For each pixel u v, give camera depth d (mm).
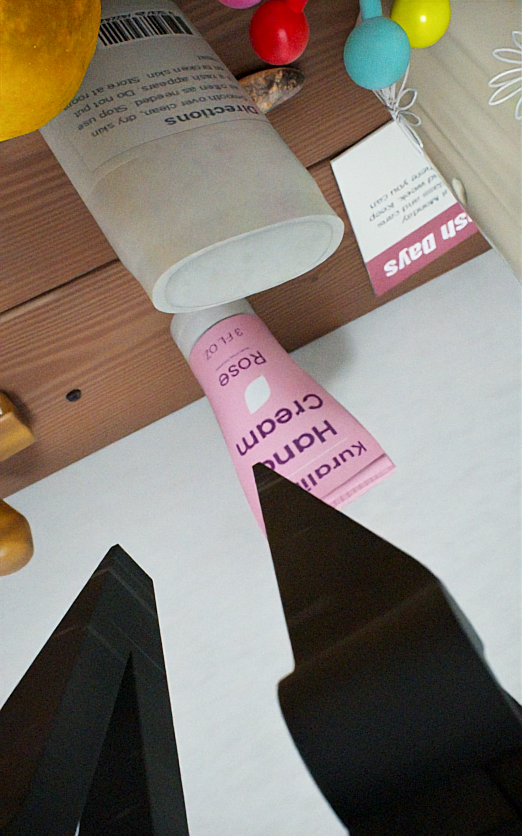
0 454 492
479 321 587
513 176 360
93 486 557
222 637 508
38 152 394
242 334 487
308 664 104
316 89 441
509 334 581
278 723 484
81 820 152
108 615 159
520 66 365
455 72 381
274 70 413
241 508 542
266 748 479
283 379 478
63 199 417
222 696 493
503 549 517
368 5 314
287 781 471
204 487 551
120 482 557
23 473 546
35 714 140
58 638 155
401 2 345
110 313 483
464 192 396
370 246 541
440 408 561
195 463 558
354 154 480
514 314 587
